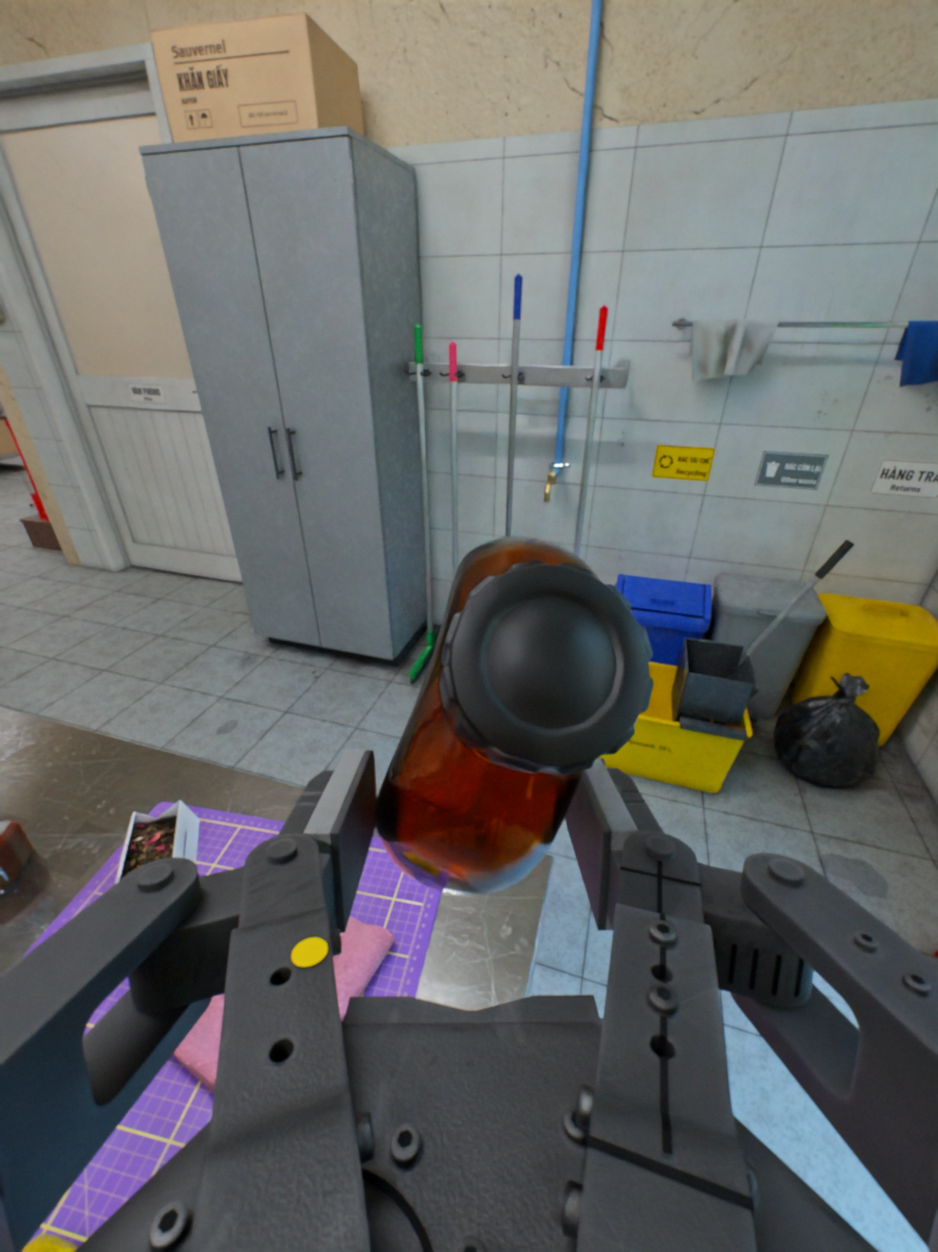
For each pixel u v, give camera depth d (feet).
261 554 6.908
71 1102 0.213
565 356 5.946
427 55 5.190
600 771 0.391
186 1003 0.274
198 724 6.366
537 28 4.867
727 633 6.050
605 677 0.248
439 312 6.253
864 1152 0.218
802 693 6.384
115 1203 1.130
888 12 4.223
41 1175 0.202
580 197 5.234
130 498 9.621
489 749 0.248
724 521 6.409
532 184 5.412
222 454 6.342
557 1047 0.193
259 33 4.454
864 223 4.822
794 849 4.893
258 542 6.826
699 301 5.458
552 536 7.164
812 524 6.134
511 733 0.237
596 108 5.005
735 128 4.780
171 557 9.964
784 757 5.620
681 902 0.259
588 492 6.735
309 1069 0.168
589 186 5.283
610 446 6.392
